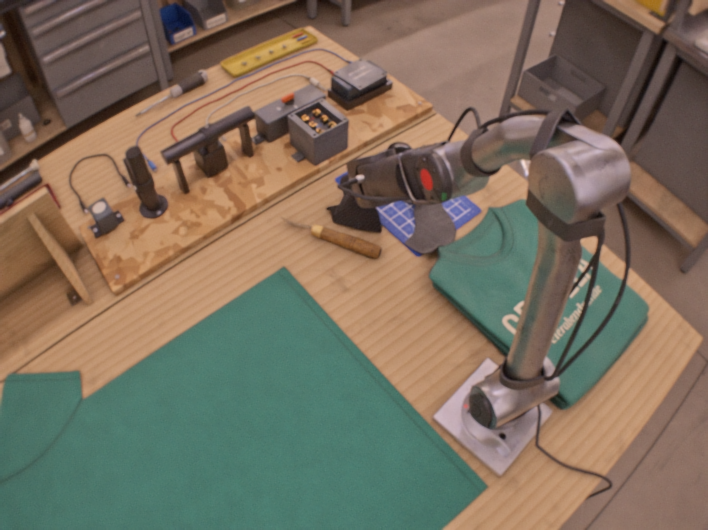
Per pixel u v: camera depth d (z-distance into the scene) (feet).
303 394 2.590
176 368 2.639
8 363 2.598
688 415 5.358
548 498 2.314
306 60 4.164
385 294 2.943
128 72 7.095
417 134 3.679
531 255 2.972
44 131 7.006
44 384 2.532
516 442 2.342
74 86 6.475
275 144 3.502
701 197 6.189
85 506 2.190
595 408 2.576
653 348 2.774
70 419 2.438
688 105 5.641
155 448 2.393
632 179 6.705
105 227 2.995
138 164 2.803
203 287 2.934
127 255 2.971
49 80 6.206
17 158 6.754
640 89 6.637
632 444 5.194
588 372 2.565
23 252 2.464
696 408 5.404
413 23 9.655
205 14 8.767
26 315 2.780
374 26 9.532
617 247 6.725
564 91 7.692
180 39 8.227
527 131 1.520
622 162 1.324
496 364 2.668
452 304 2.910
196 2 8.659
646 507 4.772
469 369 2.702
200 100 3.859
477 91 8.463
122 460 2.344
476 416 2.187
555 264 1.562
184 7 8.990
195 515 2.223
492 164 1.734
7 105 7.322
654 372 2.688
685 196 6.420
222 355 2.692
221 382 2.608
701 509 4.705
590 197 1.295
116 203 3.193
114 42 6.561
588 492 2.321
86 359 2.651
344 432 2.487
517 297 2.816
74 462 2.311
